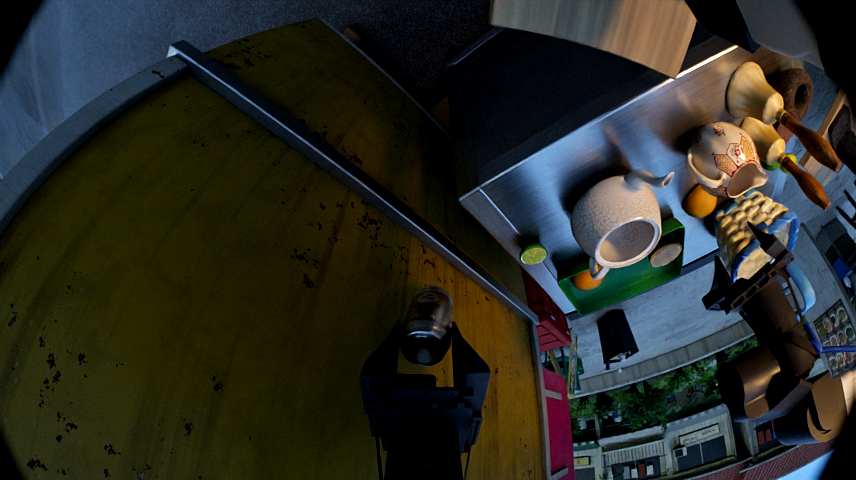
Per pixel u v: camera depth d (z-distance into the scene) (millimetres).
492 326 552
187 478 112
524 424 495
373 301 338
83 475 51
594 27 151
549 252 418
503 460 392
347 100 483
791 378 83
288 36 417
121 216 143
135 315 134
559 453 583
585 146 264
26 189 62
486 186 326
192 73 227
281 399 203
